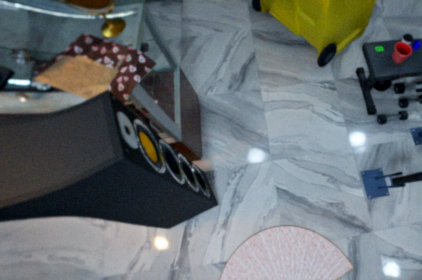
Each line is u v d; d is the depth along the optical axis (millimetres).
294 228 1697
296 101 2014
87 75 925
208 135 1877
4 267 1536
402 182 1446
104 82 920
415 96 2095
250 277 1584
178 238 1635
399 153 1921
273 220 1708
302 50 2177
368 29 2298
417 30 2337
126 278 1521
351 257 1662
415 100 2024
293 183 1797
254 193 1759
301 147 1889
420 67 1666
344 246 1682
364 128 1972
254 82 2047
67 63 937
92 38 986
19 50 910
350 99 2049
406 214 1775
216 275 1578
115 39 2122
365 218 1749
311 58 2156
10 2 1020
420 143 1951
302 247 1662
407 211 1782
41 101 888
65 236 1580
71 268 1524
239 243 1649
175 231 1648
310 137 1920
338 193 1793
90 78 921
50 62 934
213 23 2218
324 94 2050
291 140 1903
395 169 1878
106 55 962
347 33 2076
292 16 1878
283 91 2036
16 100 883
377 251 1684
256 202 1740
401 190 1829
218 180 1773
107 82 920
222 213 1704
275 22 2259
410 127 1998
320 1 1572
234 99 1986
